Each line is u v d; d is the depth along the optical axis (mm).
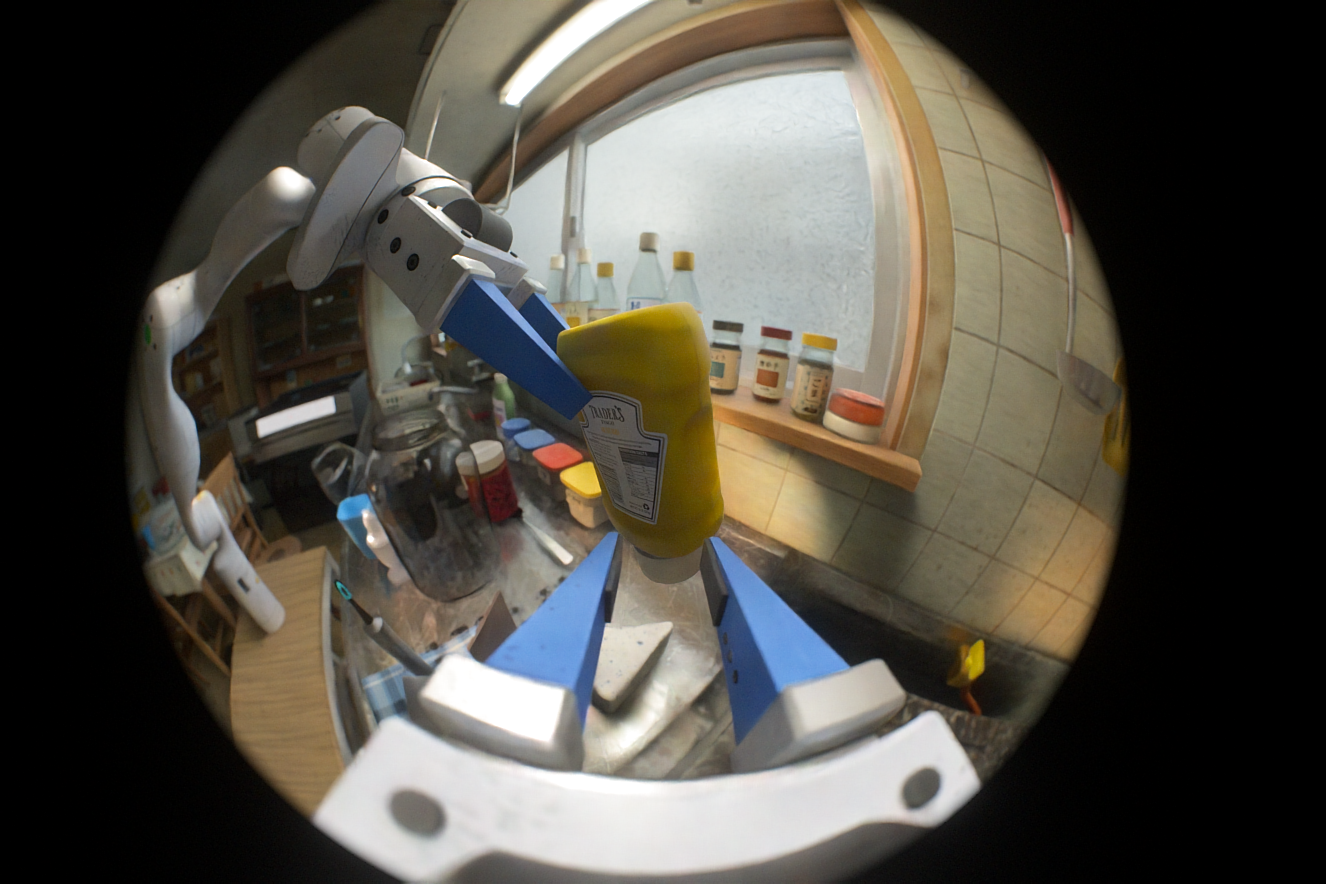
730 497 372
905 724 90
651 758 229
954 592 144
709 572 82
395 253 86
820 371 247
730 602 63
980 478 129
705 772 129
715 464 128
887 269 235
